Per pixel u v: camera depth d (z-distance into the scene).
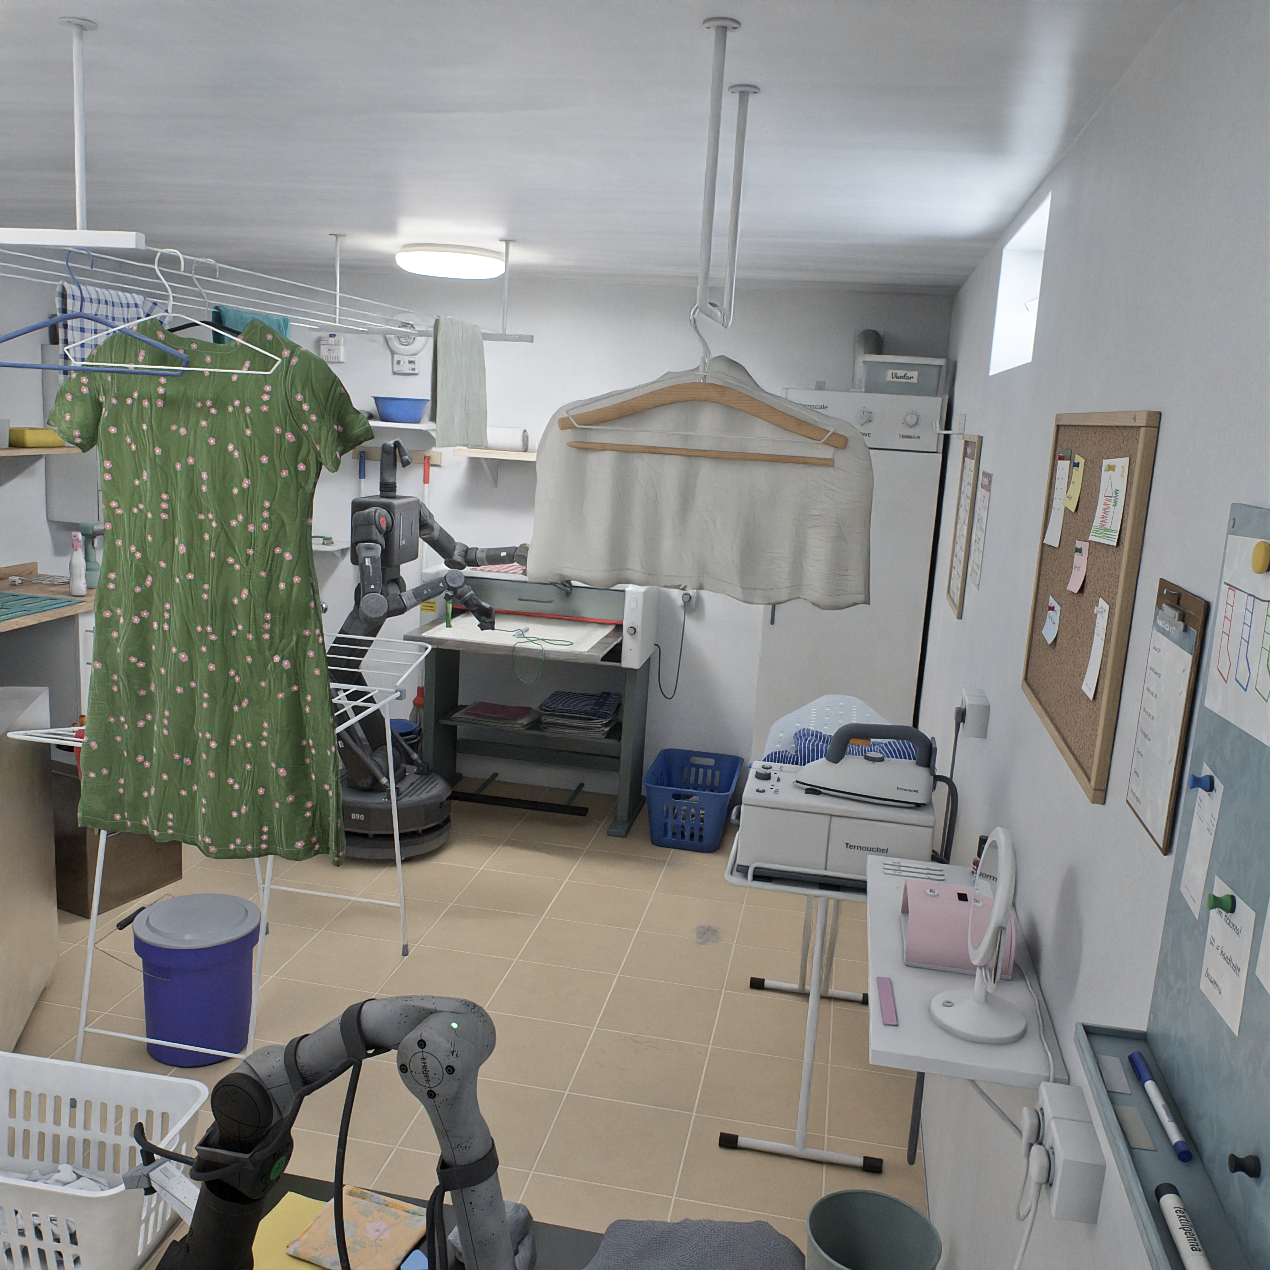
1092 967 1.361
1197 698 1.068
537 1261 1.416
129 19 1.686
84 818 2.213
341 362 5.217
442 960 3.677
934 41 1.571
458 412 3.269
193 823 2.184
